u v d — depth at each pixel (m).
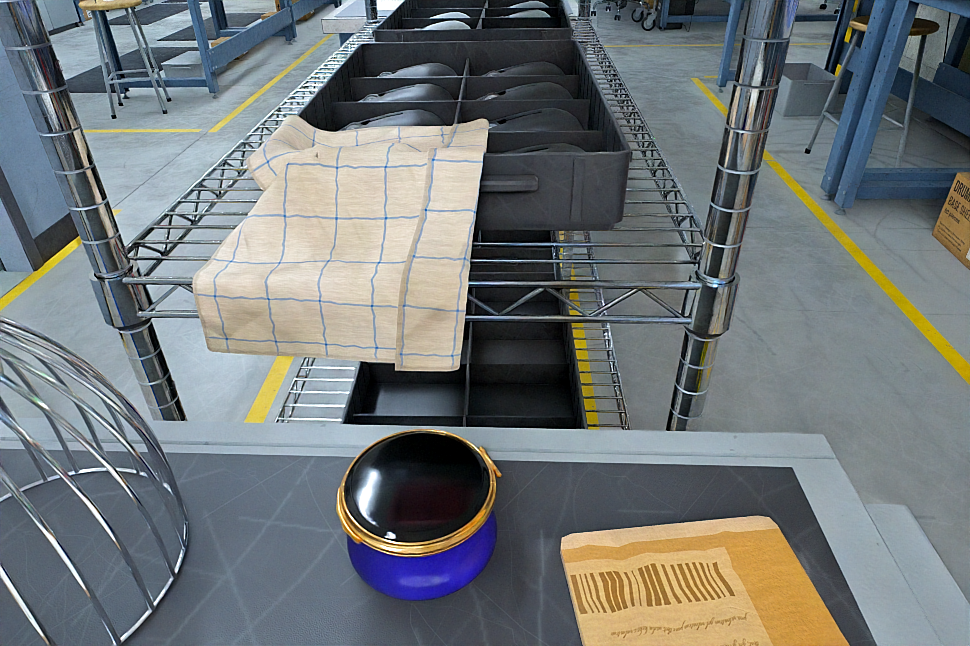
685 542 0.242
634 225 2.558
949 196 2.339
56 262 2.393
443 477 0.231
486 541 0.235
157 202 2.841
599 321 0.464
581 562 0.236
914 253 2.324
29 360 1.892
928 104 3.116
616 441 0.292
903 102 3.874
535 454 0.286
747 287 2.153
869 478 1.459
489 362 0.909
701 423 1.618
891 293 2.102
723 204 0.413
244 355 1.892
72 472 0.280
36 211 2.350
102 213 0.444
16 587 0.183
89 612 0.227
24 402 1.736
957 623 0.241
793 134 3.429
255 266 0.476
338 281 0.457
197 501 0.268
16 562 0.245
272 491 0.271
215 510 0.264
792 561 0.234
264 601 0.229
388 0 1.735
